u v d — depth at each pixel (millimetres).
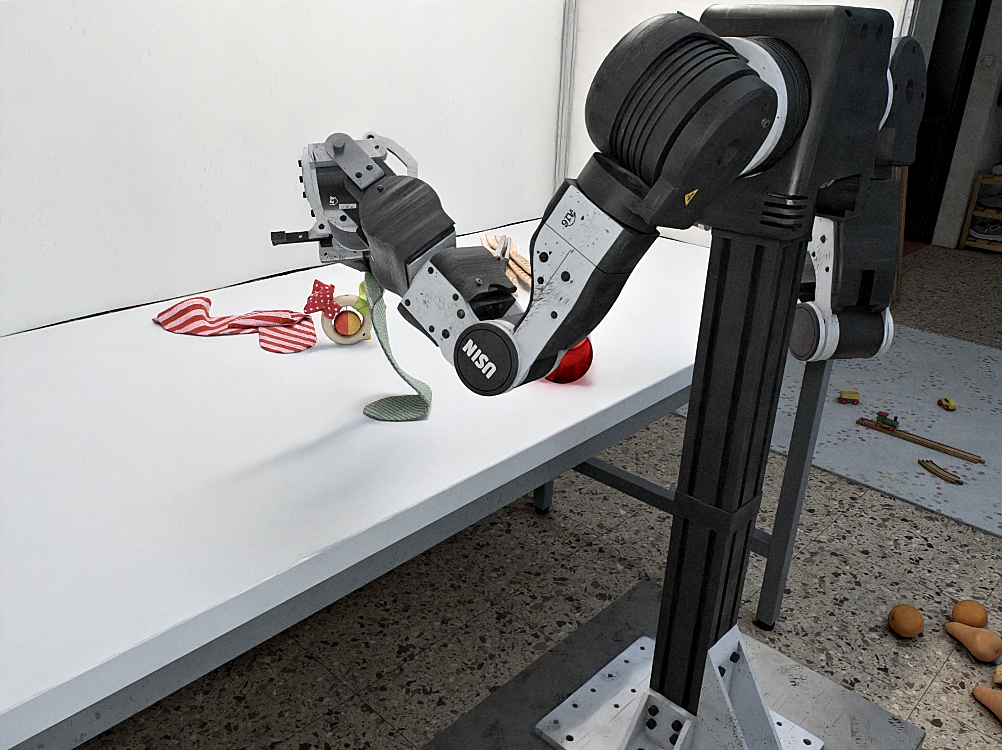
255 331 1172
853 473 2479
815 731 963
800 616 1875
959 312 3976
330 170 682
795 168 599
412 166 685
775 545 1744
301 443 875
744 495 781
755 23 607
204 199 1292
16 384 989
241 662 1688
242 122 1306
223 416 928
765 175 614
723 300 714
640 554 2076
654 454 2563
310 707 1584
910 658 1760
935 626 1858
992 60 4725
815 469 2506
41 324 1168
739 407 733
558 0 1751
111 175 1181
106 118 1152
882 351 800
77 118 1126
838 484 2428
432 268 637
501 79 1697
